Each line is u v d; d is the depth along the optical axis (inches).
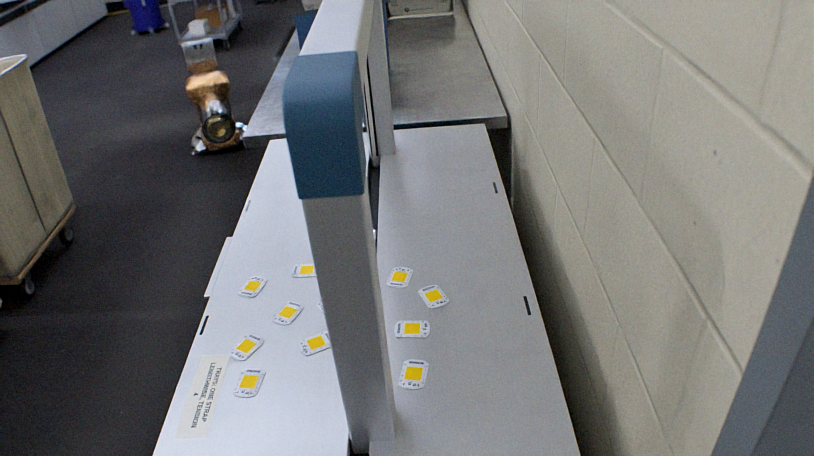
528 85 55.22
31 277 97.77
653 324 28.05
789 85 15.97
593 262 37.91
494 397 34.36
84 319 91.69
